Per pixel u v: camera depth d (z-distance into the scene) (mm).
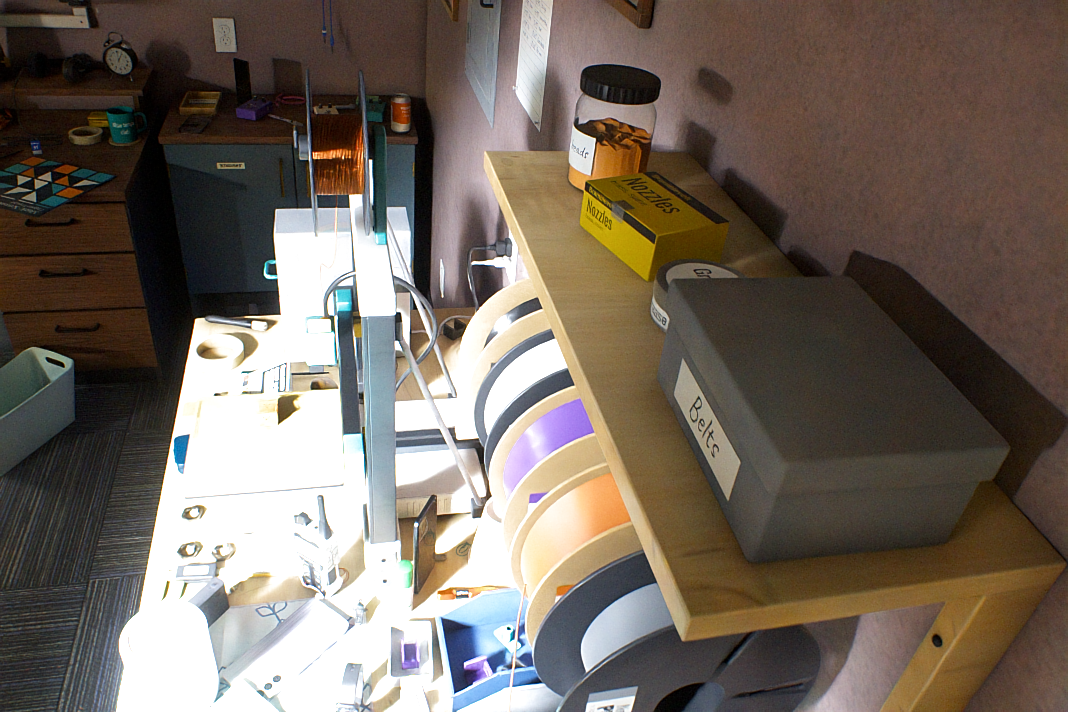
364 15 2885
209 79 2895
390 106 2957
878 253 560
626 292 603
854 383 410
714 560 400
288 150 2672
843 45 584
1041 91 421
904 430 383
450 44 2417
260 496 1285
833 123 602
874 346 441
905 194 530
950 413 397
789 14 650
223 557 1250
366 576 1255
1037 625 442
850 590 392
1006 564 415
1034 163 429
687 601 378
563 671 631
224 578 1225
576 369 527
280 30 2853
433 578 1264
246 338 1726
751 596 384
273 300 3049
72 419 2615
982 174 465
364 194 1018
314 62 2941
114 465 2483
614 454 461
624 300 593
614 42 1049
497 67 1771
